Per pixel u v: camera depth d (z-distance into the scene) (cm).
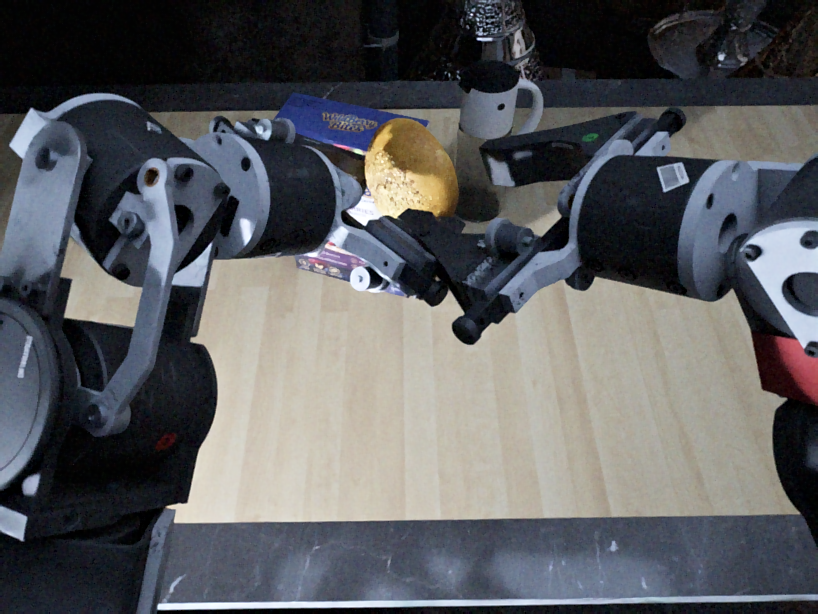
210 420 25.5
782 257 20.5
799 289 21.3
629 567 53.4
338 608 126.4
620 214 24.9
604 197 25.5
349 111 58.6
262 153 26.9
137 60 244.8
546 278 26.9
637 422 61.3
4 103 93.2
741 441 60.0
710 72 178.8
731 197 23.9
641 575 53.0
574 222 26.6
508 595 52.1
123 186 21.1
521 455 59.3
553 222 77.6
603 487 57.4
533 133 35.0
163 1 150.7
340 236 30.4
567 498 56.8
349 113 58.4
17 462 19.0
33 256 20.6
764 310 22.9
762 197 25.6
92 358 21.6
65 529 20.4
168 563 53.7
